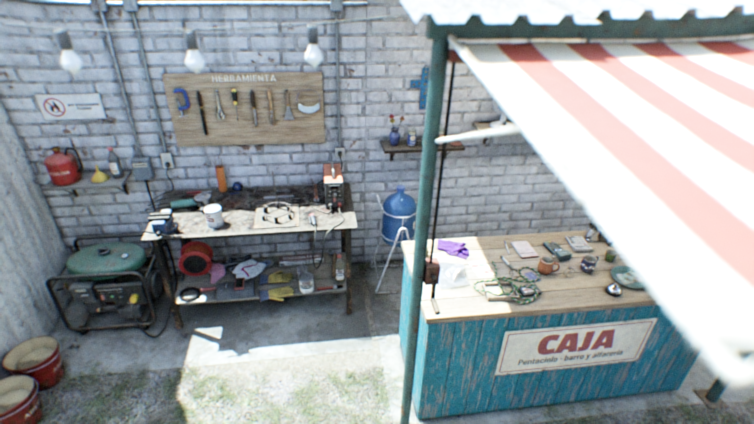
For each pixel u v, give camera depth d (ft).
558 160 2.921
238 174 11.650
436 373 8.718
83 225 11.834
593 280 8.760
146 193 11.591
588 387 9.653
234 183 11.512
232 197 11.337
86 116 10.361
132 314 10.543
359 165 11.972
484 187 12.888
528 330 8.378
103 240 12.143
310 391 10.015
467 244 9.633
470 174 12.602
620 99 4.020
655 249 2.444
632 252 2.255
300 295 11.555
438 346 8.314
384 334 11.415
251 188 11.737
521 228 13.875
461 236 13.719
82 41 9.557
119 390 9.847
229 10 9.627
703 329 1.879
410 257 9.209
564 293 8.432
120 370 10.346
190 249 11.667
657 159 3.199
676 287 2.213
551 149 3.001
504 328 8.291
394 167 12.147
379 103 11.158
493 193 13.040
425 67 10.833
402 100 11.193
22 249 10.313
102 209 11.661
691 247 2.477
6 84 9.827
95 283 11.283
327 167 11.278
